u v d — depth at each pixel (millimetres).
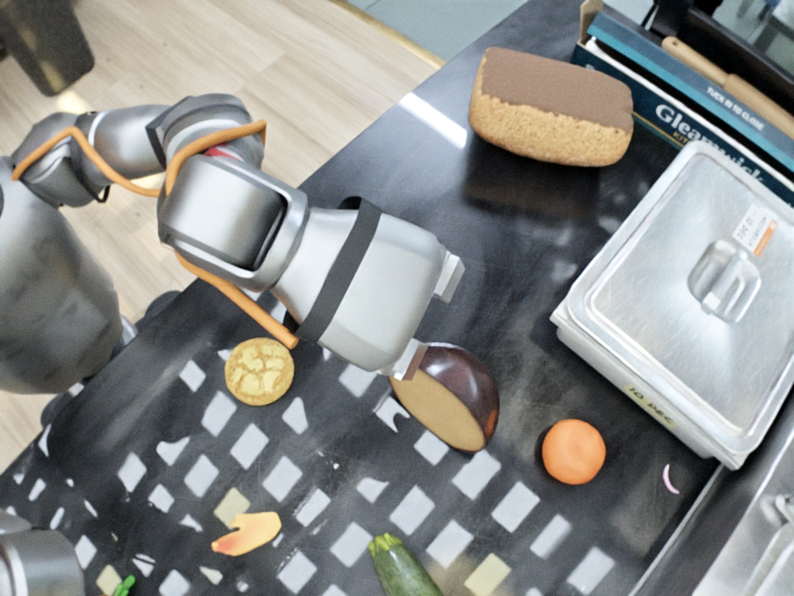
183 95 1930
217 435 667
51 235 520
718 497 609
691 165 705
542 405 688
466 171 802
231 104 408
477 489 652
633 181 805
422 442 670
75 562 304
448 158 809
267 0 2108
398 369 377
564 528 637
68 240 546
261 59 1991
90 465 647
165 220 289
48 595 282
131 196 1780
